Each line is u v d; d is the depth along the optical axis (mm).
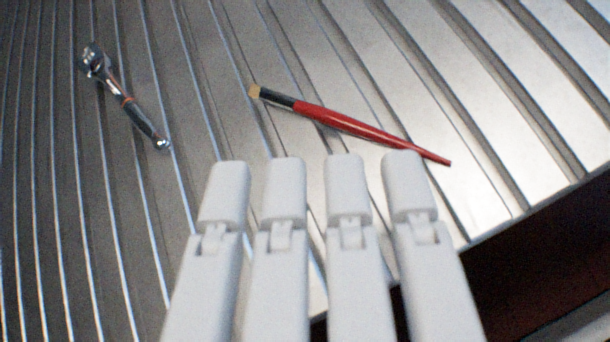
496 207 165
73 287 249
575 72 173
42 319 253
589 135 158
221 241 102
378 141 192
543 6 184
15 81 387
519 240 794
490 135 176
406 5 217
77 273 251
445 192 176
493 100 181
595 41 168
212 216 110
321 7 256
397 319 841
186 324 83
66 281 258
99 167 275
